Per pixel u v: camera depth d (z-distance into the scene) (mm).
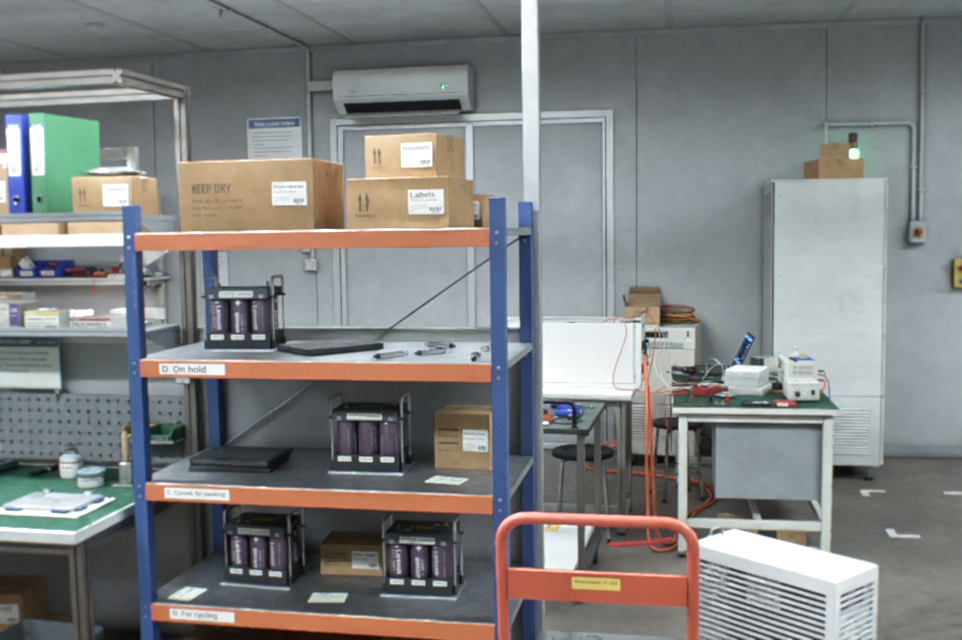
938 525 5637
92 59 8219
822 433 5049
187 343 3537
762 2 6536
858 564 3298
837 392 6638
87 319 3342
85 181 3258
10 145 3267
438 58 7704
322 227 3035
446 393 3432
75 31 7127
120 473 3351
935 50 7058
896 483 6573
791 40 7229
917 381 7263
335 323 8014
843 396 6634
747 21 7146
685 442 5130
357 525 3529
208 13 6639
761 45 7270
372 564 3301
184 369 2994
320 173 3013
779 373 5792
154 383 3626
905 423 7301
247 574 3229
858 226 6529
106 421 3622
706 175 7415
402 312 7919
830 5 6636
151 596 3082
